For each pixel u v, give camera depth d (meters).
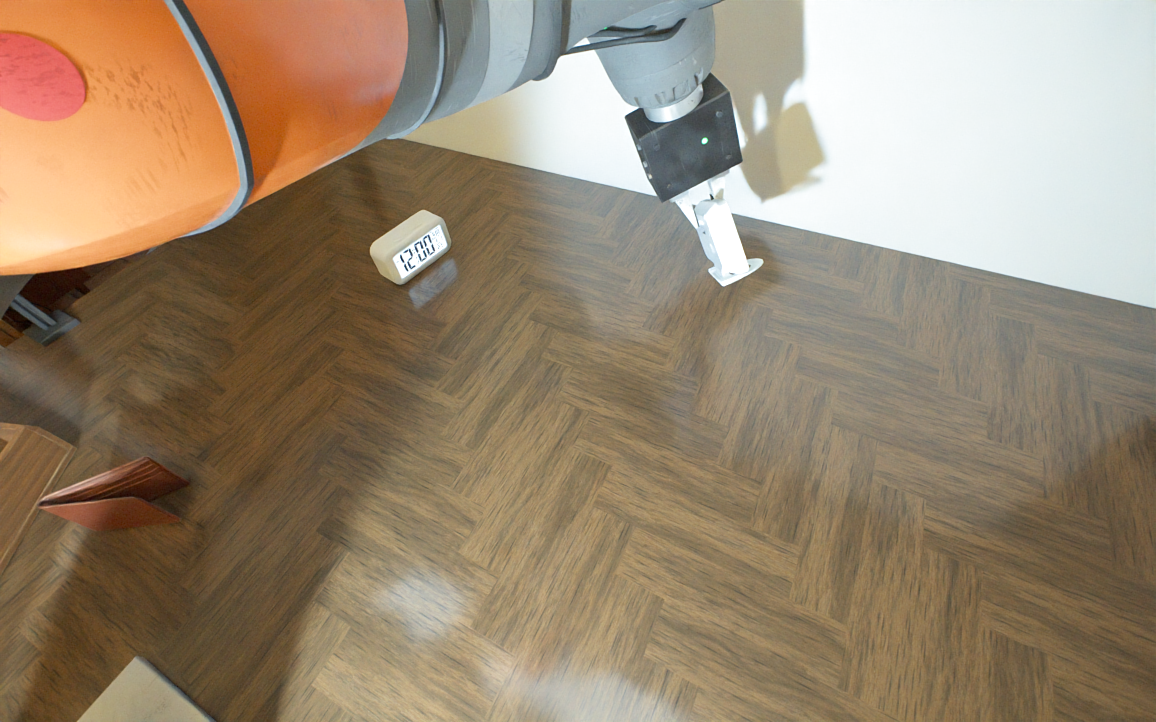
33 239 0.136
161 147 0.140
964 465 0.596
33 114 0.119
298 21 0.161
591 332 0.770
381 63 0.200
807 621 0.505
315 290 0.877
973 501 0.568
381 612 0.538
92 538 0.615
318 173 1.128
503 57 0.277
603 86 0.868
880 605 0.509
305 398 0.728
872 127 0.722
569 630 0.515
